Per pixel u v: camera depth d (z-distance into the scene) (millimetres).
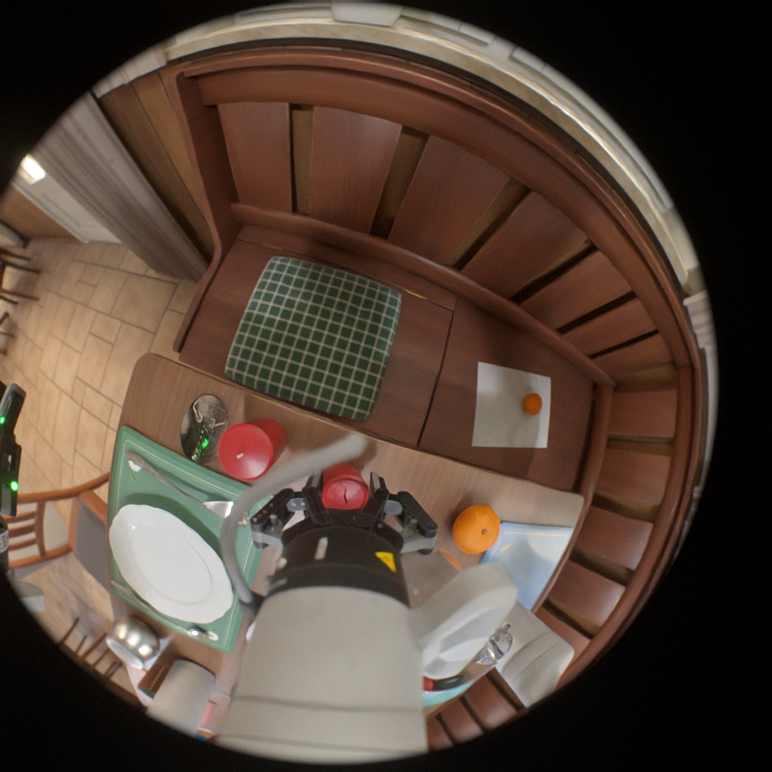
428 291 633
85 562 446
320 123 269
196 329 583
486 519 242
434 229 429
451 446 596
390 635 56
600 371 540
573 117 90
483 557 274
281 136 305
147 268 1037
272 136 306
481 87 137
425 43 88
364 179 369
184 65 132
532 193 251
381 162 322
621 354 422
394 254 538
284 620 62
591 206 192
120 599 227
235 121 271
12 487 63
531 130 140
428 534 141
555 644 99
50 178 334
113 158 293
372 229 577
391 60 136
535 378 633
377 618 63
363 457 284
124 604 226
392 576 90
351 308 580
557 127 127
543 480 606
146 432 268
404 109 208
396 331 615
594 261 280
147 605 229
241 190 457
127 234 634
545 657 89
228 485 265
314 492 199
